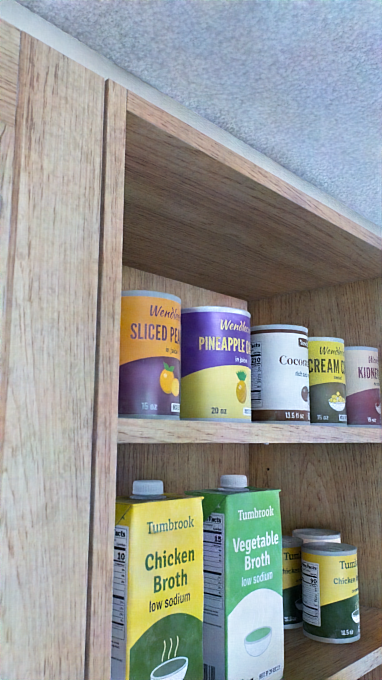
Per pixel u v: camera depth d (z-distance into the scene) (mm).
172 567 490
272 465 976
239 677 532
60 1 776
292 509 940
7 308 349
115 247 419
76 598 363
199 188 582
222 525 548
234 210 638
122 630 455
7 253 354
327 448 913
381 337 878
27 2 778
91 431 385
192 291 949
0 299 348
